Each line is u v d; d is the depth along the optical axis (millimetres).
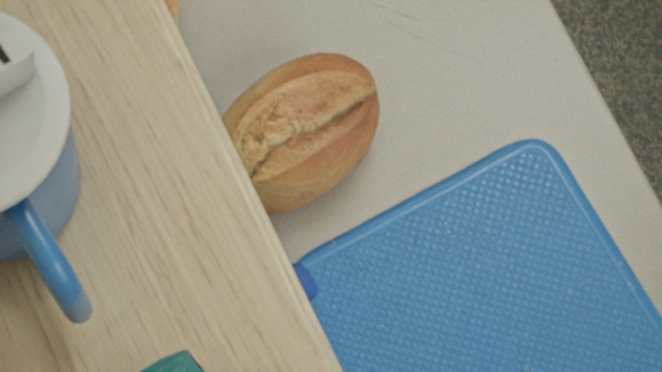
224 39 1417
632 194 1387
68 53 773
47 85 664
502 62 1416
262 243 751
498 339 1351
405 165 1390
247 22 1421
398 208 1379
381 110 1402
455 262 1367
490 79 1411
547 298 1361
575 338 1352
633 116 2354
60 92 664
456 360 1346
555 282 1364
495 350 1348
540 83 1411
